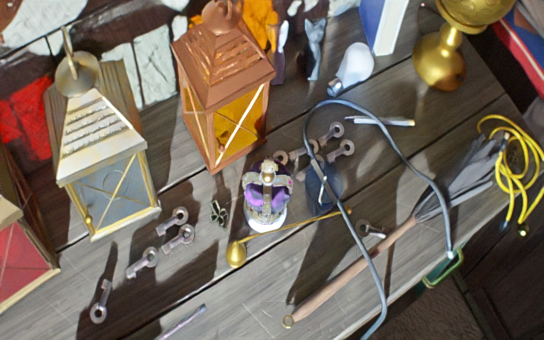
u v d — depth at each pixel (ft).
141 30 2.379
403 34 3.180
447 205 2.497
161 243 2.467
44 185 2.564
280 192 2.339
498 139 2.865
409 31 3.197
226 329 2.301
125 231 2.482
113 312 2.299
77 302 2.306
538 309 4.007
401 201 2.643
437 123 2.883
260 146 2.741
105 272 2.382
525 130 2.912
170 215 2.535
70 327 2.250
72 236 2.451
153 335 2.266
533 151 2.846
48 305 2.286
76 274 2.366
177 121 2.783
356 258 2.489
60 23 2.082
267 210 2.320
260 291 2.391
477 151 2.544
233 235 2.508
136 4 2.250
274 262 2.458
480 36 3.687
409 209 2.624
